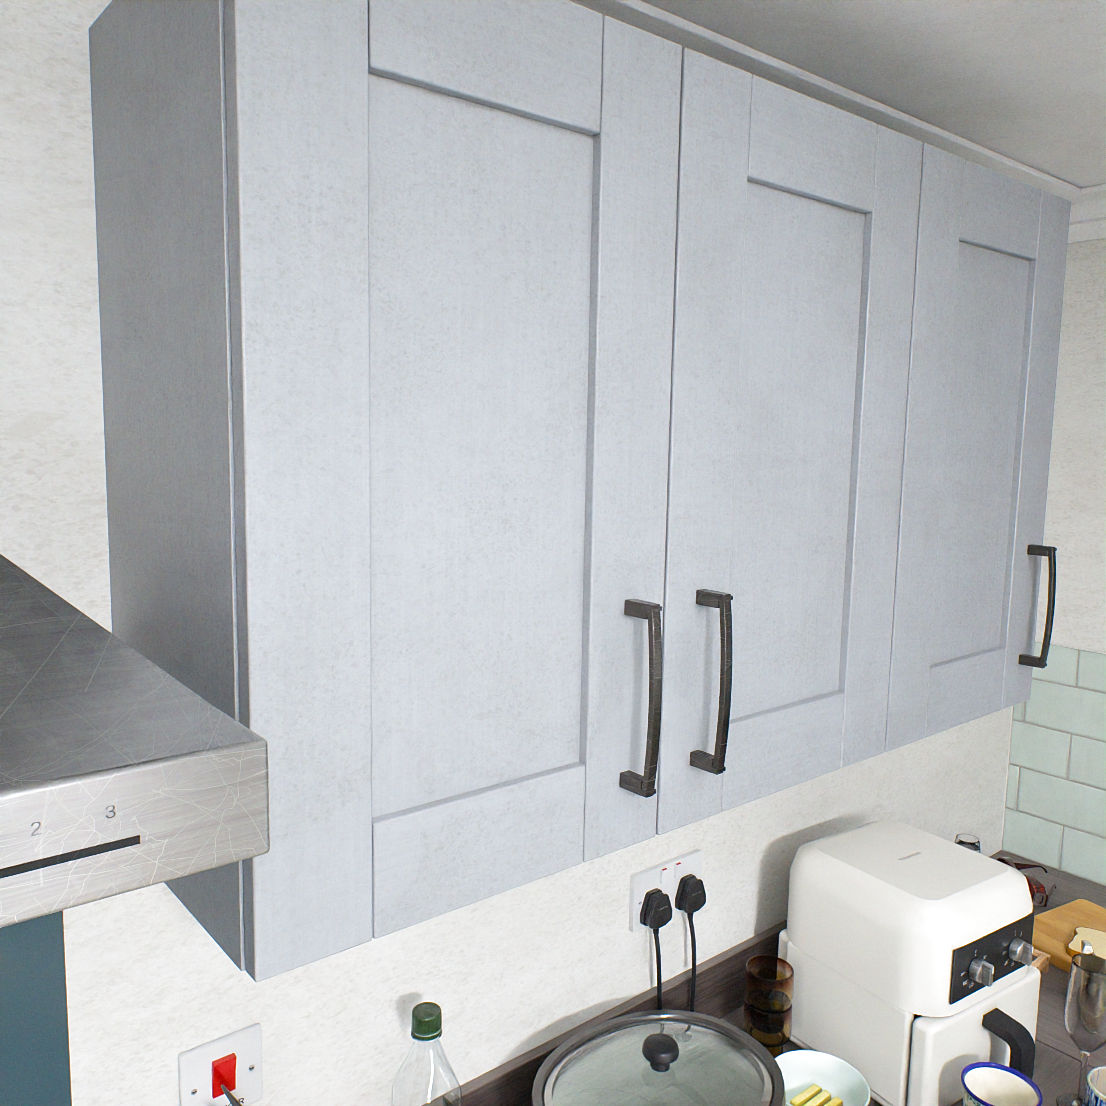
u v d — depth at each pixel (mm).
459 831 754
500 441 752
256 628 628
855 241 1026
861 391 1049
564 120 746
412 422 699
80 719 440
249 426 610
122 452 812
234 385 616
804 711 1041
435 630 731
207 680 686
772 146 907
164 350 712
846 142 981
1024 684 1392
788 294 963
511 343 749
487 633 764
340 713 674
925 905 1264
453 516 731
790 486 999
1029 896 1349
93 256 833
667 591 880
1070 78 1303
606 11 1095
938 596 1223
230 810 461
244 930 669
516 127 730
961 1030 1272
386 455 688
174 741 450
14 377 804
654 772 840
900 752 1818
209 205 625
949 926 1246
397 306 681
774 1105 1080
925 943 1244
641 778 849
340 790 681
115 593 857
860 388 1050
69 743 428
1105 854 1979
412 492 705
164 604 751
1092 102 1394
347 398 652
